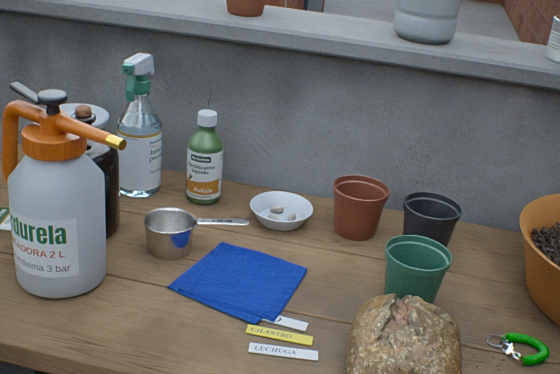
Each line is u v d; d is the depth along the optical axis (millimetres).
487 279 1098
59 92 878
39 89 1362
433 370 795
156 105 1322
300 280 1039
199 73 1276
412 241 1030
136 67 1115
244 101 1281
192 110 1311
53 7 1256
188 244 1068
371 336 829
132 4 1264
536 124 1185
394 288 983
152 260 1056
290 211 1230
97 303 948
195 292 984
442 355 809
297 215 1219
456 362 819
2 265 1007
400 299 926
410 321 830
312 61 1222
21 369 1712
